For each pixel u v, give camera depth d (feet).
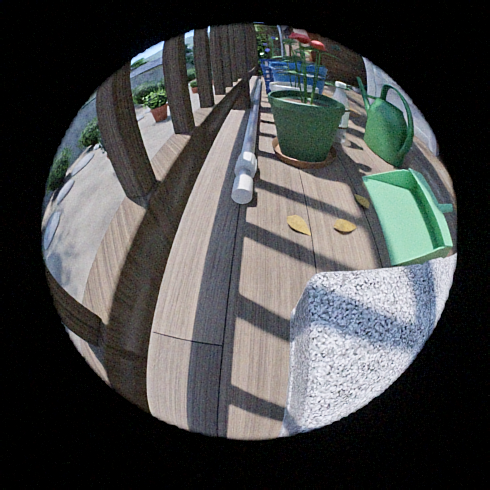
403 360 0.251
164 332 0.733
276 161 1.482
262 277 0.895
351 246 0.965
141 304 0.411
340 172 1.381
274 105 1.130
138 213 0.444
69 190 4.655
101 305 0.288
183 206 0.698
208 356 0.672
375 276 0.441
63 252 2.853
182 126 0.719
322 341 0.361
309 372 0.336
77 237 3.117
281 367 0.630
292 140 1.292
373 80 2.695
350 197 1.201
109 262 0.355
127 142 0.356
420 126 2.171
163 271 0.546
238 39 1.462
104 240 0.396
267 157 1.525
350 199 1.189
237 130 1.926
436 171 1.630
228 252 0.989
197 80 0.849
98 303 0.290
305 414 0.248
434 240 0.906
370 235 0.999
